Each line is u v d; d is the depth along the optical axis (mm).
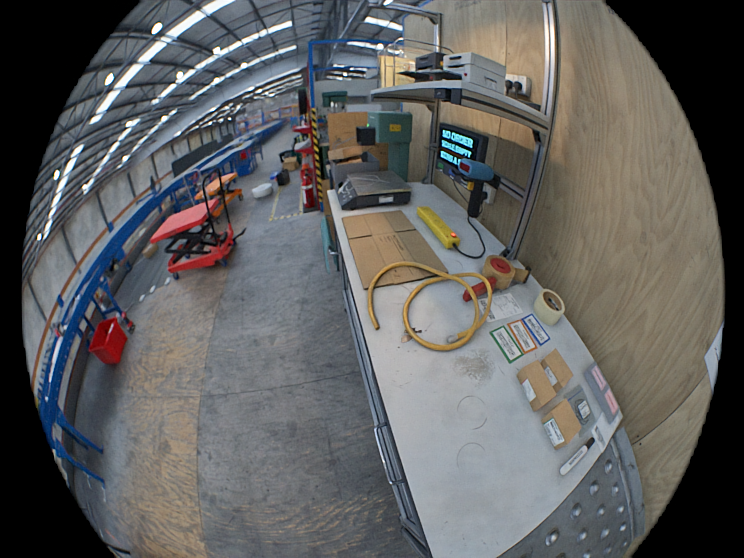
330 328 1680
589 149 369
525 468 297
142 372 1217
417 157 1570
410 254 754
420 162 1545
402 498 748
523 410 386
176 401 1136
